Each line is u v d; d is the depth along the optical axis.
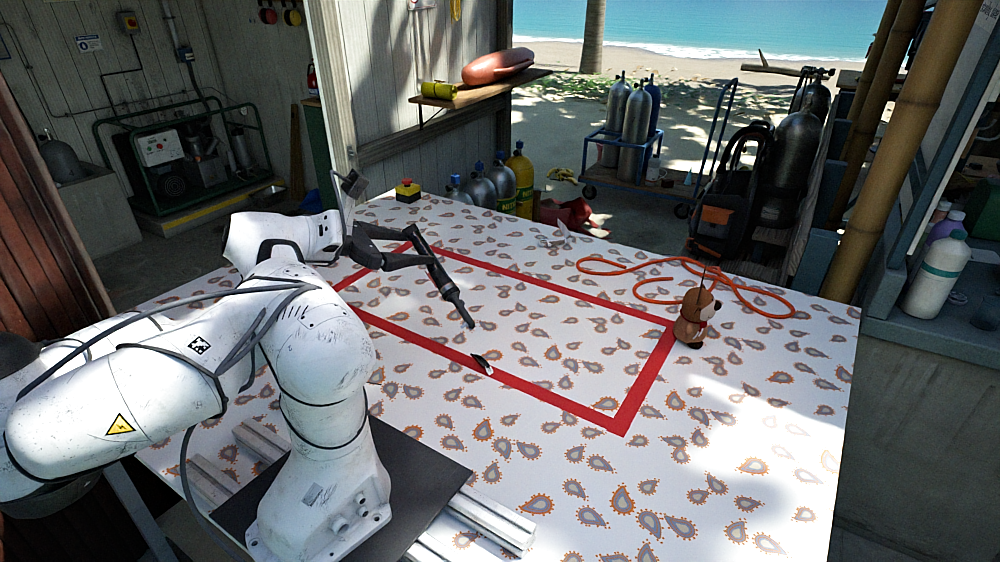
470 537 0.827
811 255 1.490
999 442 1.434
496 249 1.640
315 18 1.888
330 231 0.909
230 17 3.937
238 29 3.953
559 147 5.483
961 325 1.403
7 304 1.245
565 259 1.584
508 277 1.496
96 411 0.516
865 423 1.603
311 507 0.723
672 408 1.061
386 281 1.481
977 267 1.662
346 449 0.726
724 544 0.815
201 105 4.246
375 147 2.282
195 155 4.057
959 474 1.530
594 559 0.796
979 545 1.599
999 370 1.353
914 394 1.489
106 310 1.476
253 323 0.595
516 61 2.693
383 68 2.279
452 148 2.889
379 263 0.979
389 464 0.889
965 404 1.433
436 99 2.335
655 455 0.961
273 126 4.270
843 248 1.520
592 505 0.874
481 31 2.816
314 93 3.625
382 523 0.789
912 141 1.316
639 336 1.262
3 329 1.248
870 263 1.607
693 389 1.107
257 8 3.754
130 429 0.532
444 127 2.667
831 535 1.804
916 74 1.259
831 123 2.495
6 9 3.111
